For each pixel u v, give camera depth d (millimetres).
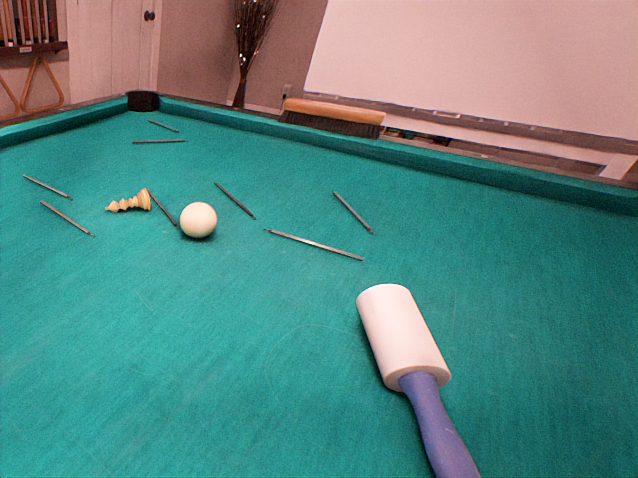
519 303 487
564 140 1046
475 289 509
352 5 1207
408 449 328
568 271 546
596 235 631
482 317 465
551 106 1030
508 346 427
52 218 648
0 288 495
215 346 420
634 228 652
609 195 681
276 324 449
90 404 359
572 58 972
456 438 307
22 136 946
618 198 677
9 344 417
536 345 429
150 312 463
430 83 1168
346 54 1272
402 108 1243
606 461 322
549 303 488
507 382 387
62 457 317
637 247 602
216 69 3717
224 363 401
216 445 328
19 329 436
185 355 409
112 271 529
